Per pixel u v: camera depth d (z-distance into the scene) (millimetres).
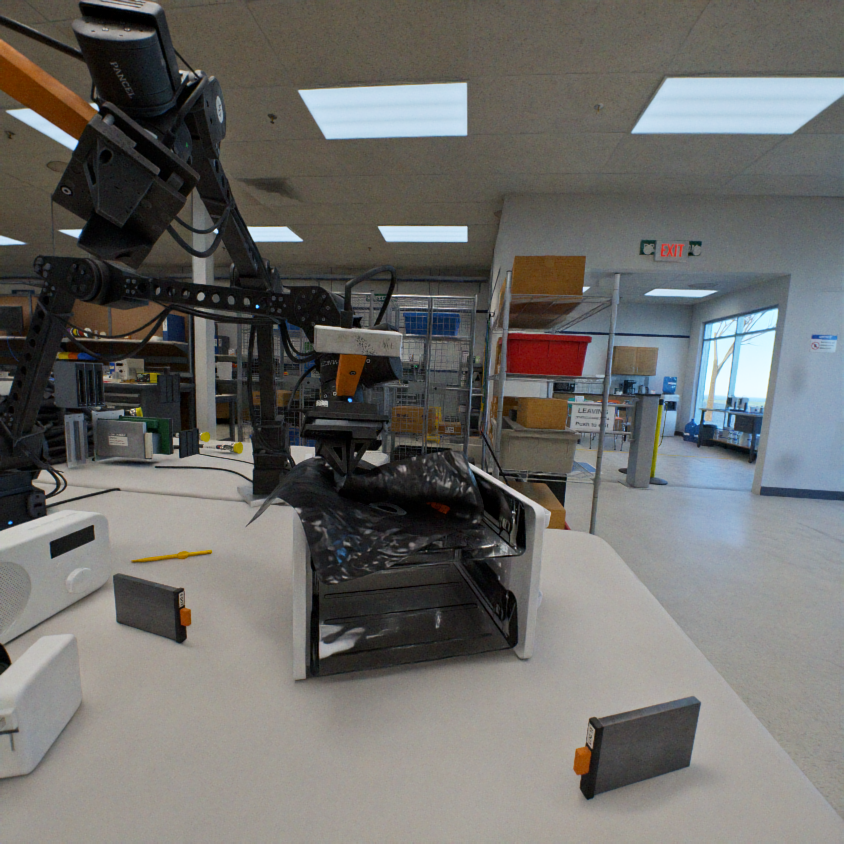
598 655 479
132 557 670
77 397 1137
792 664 1511
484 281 6818
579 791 314
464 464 552
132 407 3790
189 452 1256
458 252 5994
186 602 549
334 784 312
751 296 6932
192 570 638
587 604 592
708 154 3151
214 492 1051
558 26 2078
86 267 575
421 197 4209
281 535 795
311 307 509
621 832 284
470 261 6422
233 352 7403
